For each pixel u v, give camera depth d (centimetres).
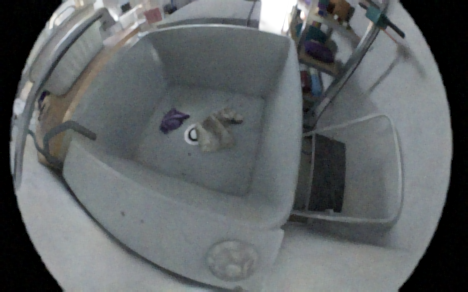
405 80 17.2
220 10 39.4
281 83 36.1
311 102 124.9
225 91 59.9
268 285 14.7
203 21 37.3
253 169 48.0
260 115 55.6
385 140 35.3
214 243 14.3
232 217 16.0
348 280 10.0
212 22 37.7
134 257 13.0
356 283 7.6
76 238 6.9
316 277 15.3
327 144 60.9
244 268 12.4
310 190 54.0
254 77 49.3
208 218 15.5
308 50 74.9
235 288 11.7
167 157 49.8
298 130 19.3
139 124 49.8
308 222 85.4
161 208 15.7
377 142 41.1
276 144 29.1
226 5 43.1
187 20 36.7
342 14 45.2
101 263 7.0
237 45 37.7
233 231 14.9
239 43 36.8
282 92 33.2
